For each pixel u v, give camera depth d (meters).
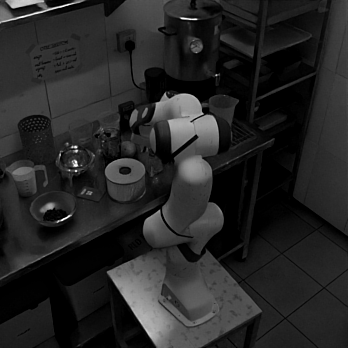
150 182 1.912
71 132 2.027
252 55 2.188
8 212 1.775
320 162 2.767
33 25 1.818
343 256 2.704
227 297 1.713
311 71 2.460
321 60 2.437
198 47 1.951
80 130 2.179
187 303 1.606
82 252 2.094
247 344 1.794
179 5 1.954
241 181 2.558
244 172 2.527
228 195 2.784
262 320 2.386
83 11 1.919
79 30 1.953
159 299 1.692
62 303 2.248
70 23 1.911
